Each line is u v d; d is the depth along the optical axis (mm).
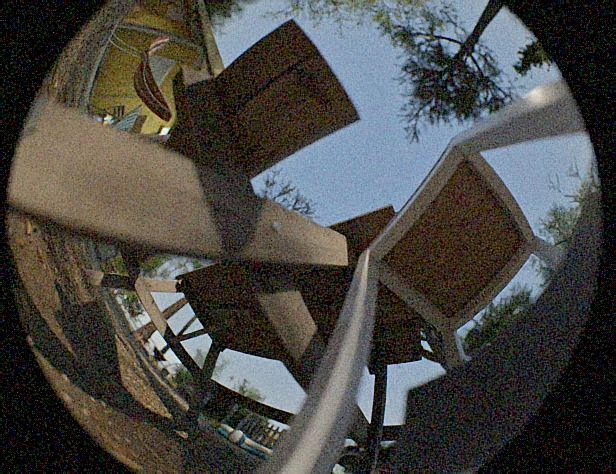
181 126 210
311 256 298
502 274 267
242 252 175
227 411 3806
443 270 361
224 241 160
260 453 887
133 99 2264
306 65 200
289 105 229
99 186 67
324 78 198
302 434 74
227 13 5529
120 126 1389
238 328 980
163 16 1104
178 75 193
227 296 918
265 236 214
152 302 819
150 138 1208
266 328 236
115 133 77
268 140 257
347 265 451
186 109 199
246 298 234
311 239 318
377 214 502
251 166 281
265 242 211
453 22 2836
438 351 1592
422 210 326
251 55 224
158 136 1286
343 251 453
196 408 693
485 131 141
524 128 67
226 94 265
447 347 299
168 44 1566
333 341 191
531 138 65
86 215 56
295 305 284
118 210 80
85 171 56
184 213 130
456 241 334
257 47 215
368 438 310
